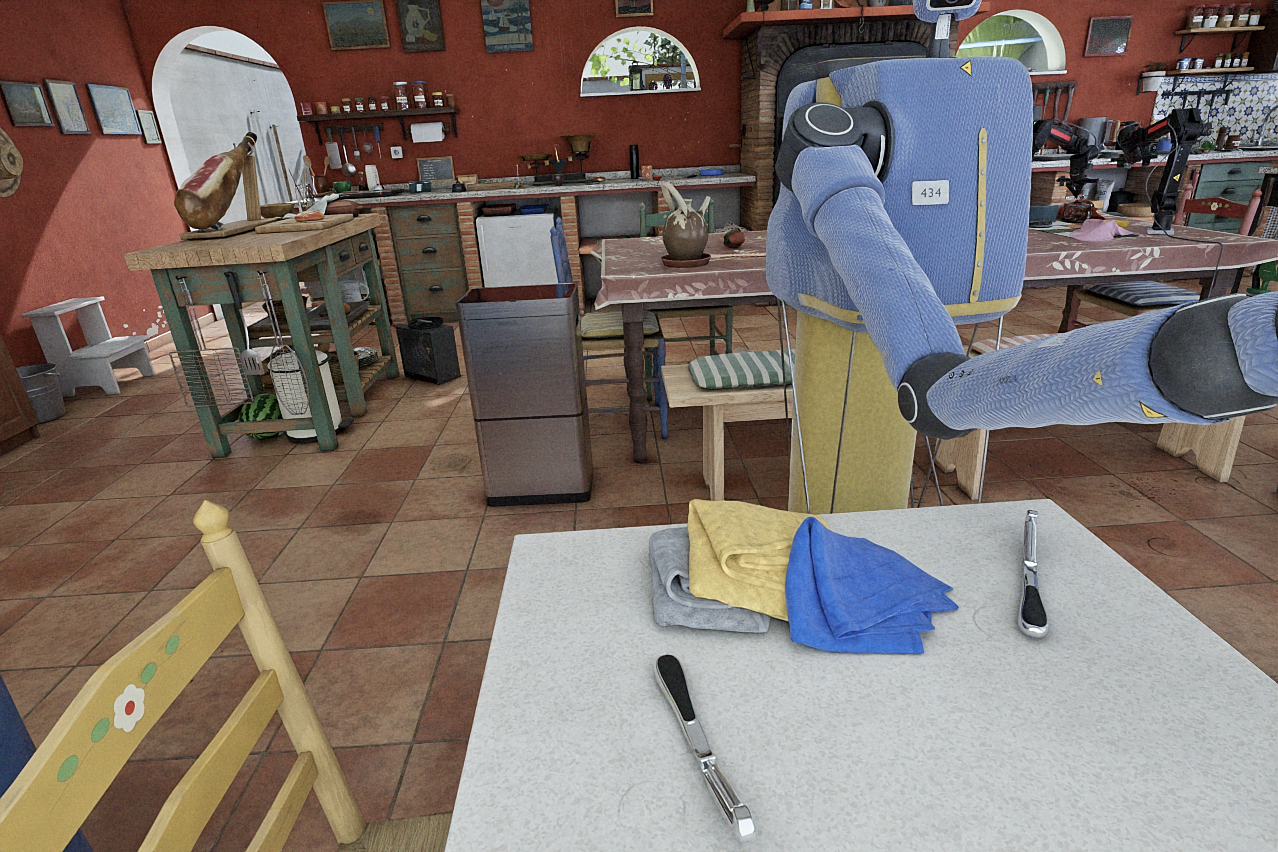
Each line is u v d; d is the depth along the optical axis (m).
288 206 3.450
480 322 2.160
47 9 3.974
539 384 2.245
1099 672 0.594
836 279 1.293
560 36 4.821
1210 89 5.142
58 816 0.430
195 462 2.917
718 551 0.685
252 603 0.659
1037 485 2.372
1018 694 0.577
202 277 2.649
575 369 2.231
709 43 4.882
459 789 0.519
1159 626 0.643
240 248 2.534
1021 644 0.632
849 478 1.683
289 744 1.485
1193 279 5.160
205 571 2.133
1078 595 0.692
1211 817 0.465
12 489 2.757
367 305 3.547
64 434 3.307
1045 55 5.735
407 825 0.810
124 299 4.489
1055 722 0.548
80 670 1.735
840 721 0.561
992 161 1.227
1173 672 0.589
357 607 1.926
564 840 0.476
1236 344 0.447
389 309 5.199
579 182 4.979
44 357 3.823
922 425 0.897
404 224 4.750
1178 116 2.514
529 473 2.376
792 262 1.429
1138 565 1.921
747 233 3.206
